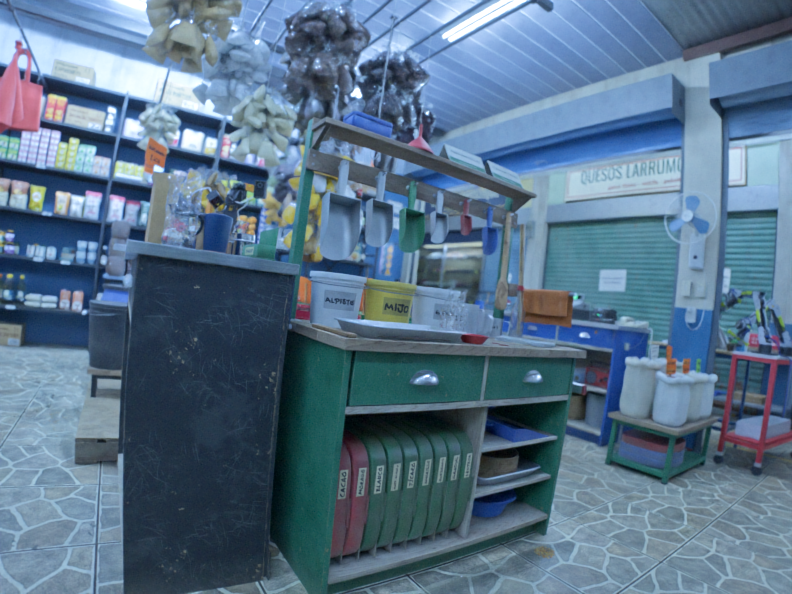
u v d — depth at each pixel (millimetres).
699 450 2988
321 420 1184
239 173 5028
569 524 1787
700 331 3049
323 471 1148
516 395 1490
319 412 1198
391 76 2375
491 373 1411
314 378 1245
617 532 1721
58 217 3948
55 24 3720
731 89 2705
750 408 4415
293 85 2002
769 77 2493
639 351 3274
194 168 4728
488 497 1774
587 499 2074
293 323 1364
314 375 1247
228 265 1082
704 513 1924
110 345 2269
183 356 1049
